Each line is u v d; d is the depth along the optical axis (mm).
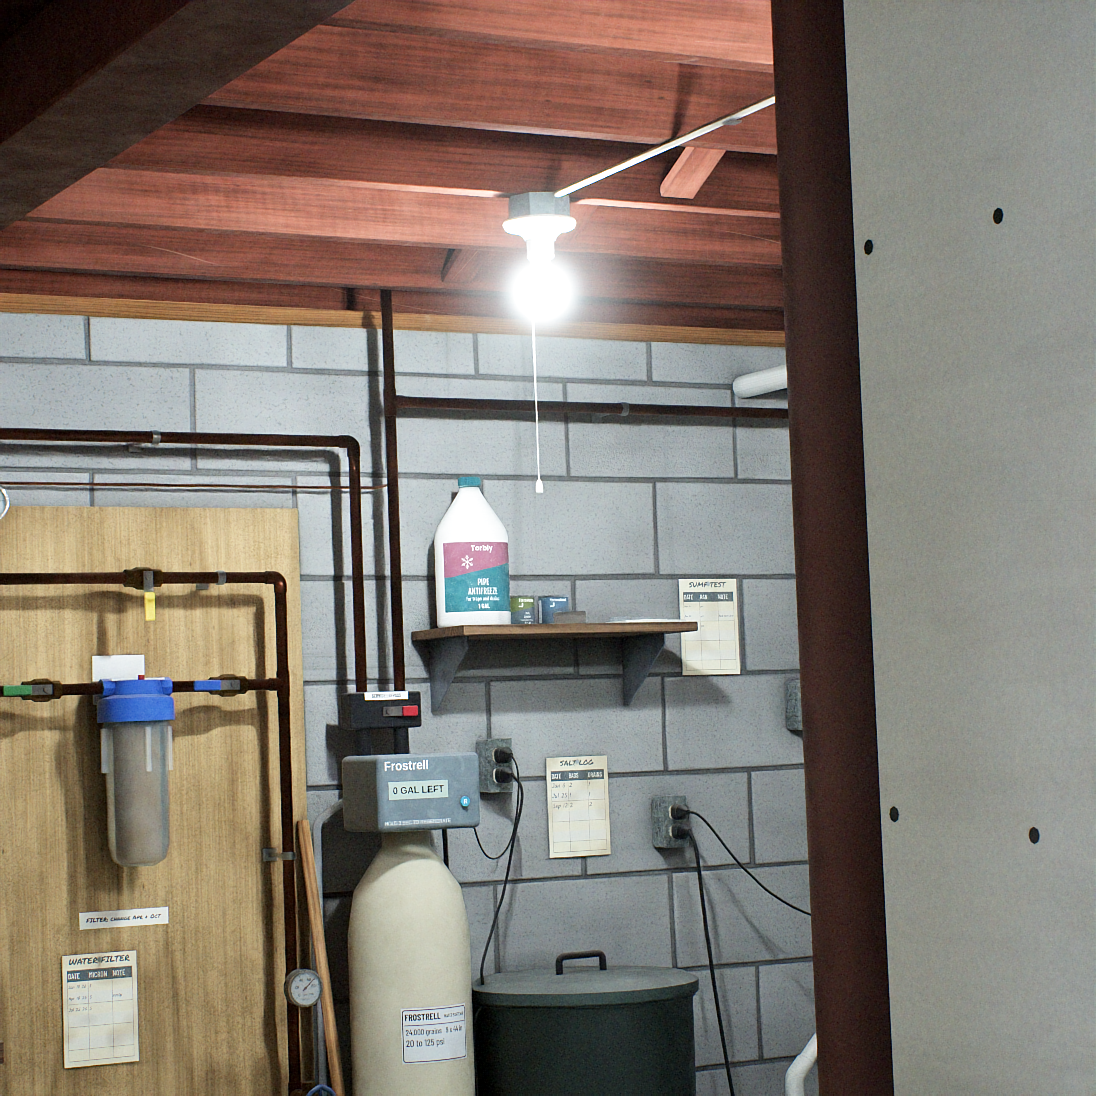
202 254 4717
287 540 4993
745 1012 5419
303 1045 4927
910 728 1359
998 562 1294
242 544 4948
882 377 1380
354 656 5060
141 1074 4772
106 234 4633
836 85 1458
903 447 1364
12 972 4674
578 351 5355
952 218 1327
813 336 1459
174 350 4935
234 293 5174
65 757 4751
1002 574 1291
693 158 4161
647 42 3279
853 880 1431
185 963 4829
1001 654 1292
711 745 5431
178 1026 4813
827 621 1447
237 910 4885
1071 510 1245
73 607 4781
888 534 1376
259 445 5003
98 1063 4731
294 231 4362
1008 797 1287
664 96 3767
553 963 5213
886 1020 1420
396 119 3587
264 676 4948
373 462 5114
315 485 5051
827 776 1445
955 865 1325
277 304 5216
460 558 5028
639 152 4219
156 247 4676
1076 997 1242
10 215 3117
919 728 1352
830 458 1449
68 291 5011
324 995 4840
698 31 3317
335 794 5019
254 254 4766
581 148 4167
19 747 4712
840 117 1456
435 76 3592
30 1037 4680
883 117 1380
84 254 4611
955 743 1325
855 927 1430
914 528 1355
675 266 5196
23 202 3047
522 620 5147
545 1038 4771
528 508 5269
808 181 1464
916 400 1354
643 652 5267
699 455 5473
